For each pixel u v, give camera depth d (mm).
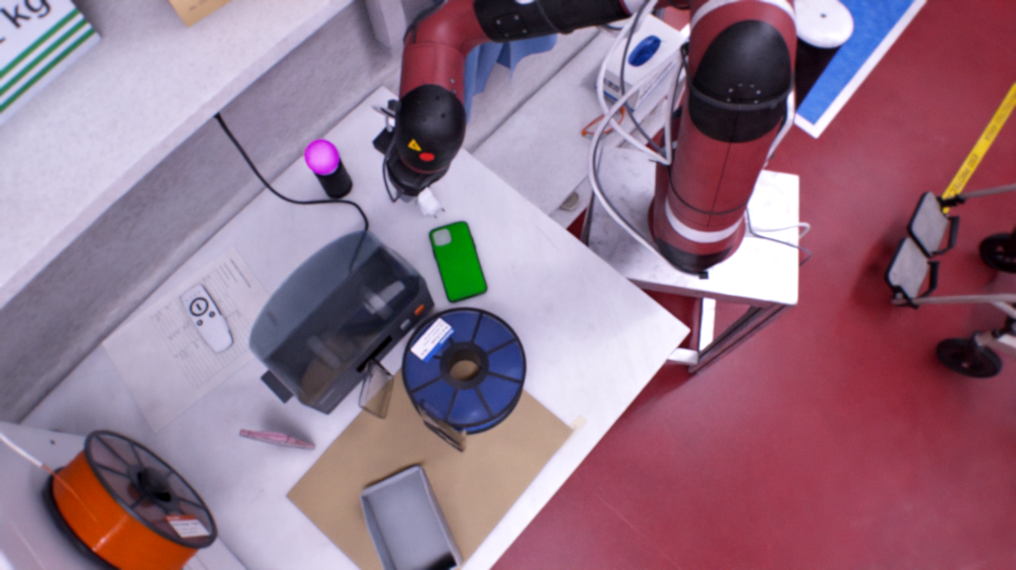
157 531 646
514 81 1727
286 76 1034
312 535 980
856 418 1918
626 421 1923
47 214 482
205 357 1074
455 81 793
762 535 1810
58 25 498
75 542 617
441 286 1115
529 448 1019
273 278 1122
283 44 541
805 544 1799
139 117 511
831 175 2196
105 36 541
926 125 2267
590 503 1845
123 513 637
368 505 973
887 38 2397
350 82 1179
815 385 1953
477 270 1113
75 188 489
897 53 2377
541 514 1836
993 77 2345
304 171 1193
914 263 1914
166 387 1057
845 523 1816
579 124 1837
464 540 974
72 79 526
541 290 1111
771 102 582
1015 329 1620
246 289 1115
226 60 528
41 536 598
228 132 802
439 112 764
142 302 1115
